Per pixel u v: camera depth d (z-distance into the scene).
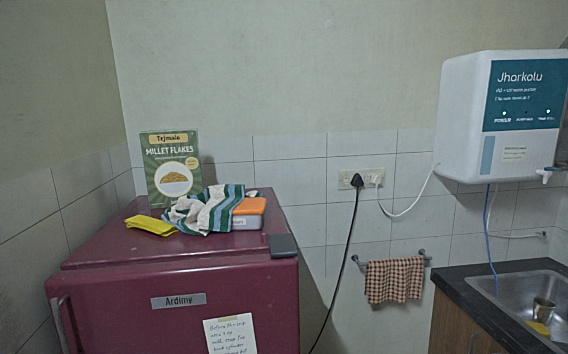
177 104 1.105
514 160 1.075
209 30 1.056
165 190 0.973
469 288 1.247
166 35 1.045
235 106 1.130
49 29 0.693
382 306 1.435
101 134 0.915
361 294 1.404
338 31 1.105
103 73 0.954
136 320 0.627
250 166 1.194
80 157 0.790
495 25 1.164
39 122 0.639
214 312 0.644
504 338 1.016
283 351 0.689
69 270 0.627
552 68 1.003
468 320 1.215
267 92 1.130
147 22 1.029
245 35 1.073
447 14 1.133
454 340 1.308
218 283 0.627
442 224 1.359
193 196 0.845
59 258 0.678
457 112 1.102
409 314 1.465
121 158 1.053
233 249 0.685
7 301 0.527
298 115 1.165
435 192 1.315
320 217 1.283
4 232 0.530
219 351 0.669
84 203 0.796
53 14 0.711
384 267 1.283
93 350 0.634
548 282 1.329
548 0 1.163
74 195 0.752
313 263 1.335
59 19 0.734
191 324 0.645
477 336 1.147
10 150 0.555
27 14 0.623
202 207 0.808
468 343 1.223
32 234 0.598
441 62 1.176
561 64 1.003
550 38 1.201
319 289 1.372
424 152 1.262
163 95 1.092
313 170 1.227
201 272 0.618
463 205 1.347
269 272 0.634
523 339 0.978
